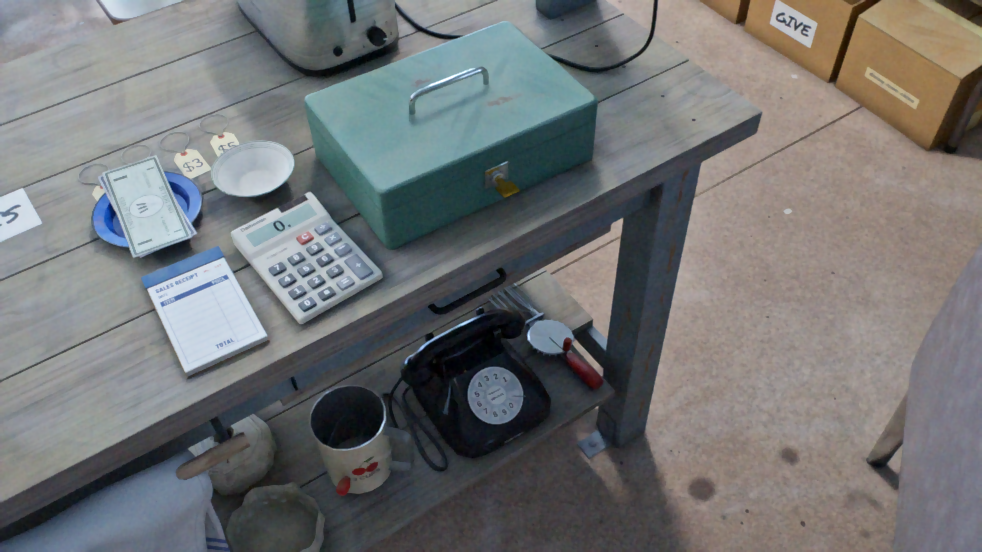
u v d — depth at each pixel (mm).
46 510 948
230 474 1445
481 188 1023
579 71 1220
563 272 2044
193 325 935
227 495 1467
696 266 2046
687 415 1788
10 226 1049
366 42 1217
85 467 852
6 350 931
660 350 1555
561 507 1665
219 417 1015
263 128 1156
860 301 1968
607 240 2106
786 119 2377
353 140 997
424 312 1106
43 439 860
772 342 1901
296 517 1437
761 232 2111
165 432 886
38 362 921
